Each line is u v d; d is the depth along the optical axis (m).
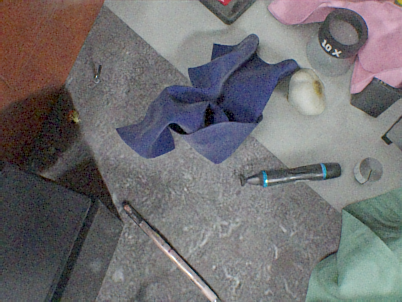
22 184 0.261
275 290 0.378
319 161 0.422
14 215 0.255
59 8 0.367
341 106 0.442
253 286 0.379
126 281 0.375
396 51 0.426
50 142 0.413
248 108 0.407
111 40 0.453
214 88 0.388
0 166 0.278
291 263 0.387
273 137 0.428
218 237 0.391
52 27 0.365
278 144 0.426
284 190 0.409
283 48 0.462
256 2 0.480
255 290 0.378
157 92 0.436
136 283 0.375
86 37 0.444
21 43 0.321
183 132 0.420
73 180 0.402
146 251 0.384
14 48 0.314
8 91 0.330
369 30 0.430
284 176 0.396
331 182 0.415
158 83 0.439
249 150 0.420
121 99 0.432
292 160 0.421
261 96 0.405
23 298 0.240
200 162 0.414
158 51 0.454
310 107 0.405
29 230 0.252
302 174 0.396
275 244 0.391
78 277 0.281
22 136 0.375
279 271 0.384
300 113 0.438
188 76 0.446
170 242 0.388
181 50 0.455
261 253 0.388
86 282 0.309
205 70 0.397
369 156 0.426
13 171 0.264
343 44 0.411
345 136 0.432
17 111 0.353
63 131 0.418
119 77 0.440
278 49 0.461
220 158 0.399
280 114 0.436
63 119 0.422
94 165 0.408
